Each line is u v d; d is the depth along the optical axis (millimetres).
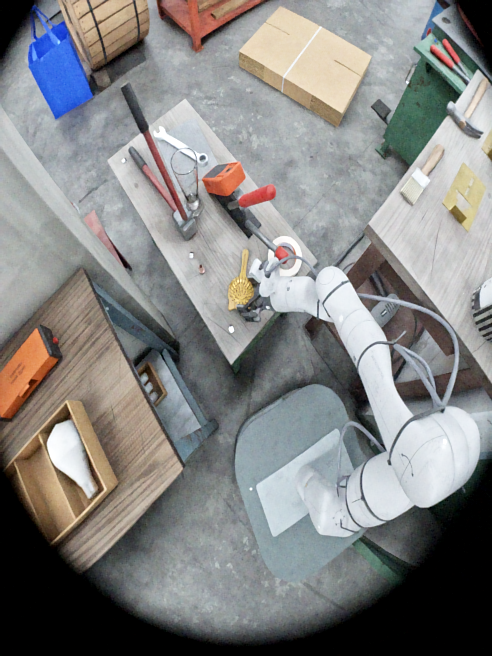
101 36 1611
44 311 488
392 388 354
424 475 272
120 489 397
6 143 313
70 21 1674
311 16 2237
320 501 595
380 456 437
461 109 725
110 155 1691
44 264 446
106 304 594
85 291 503
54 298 497
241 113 1817
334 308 516
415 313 702
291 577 780
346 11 2294
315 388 981
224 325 799
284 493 860
